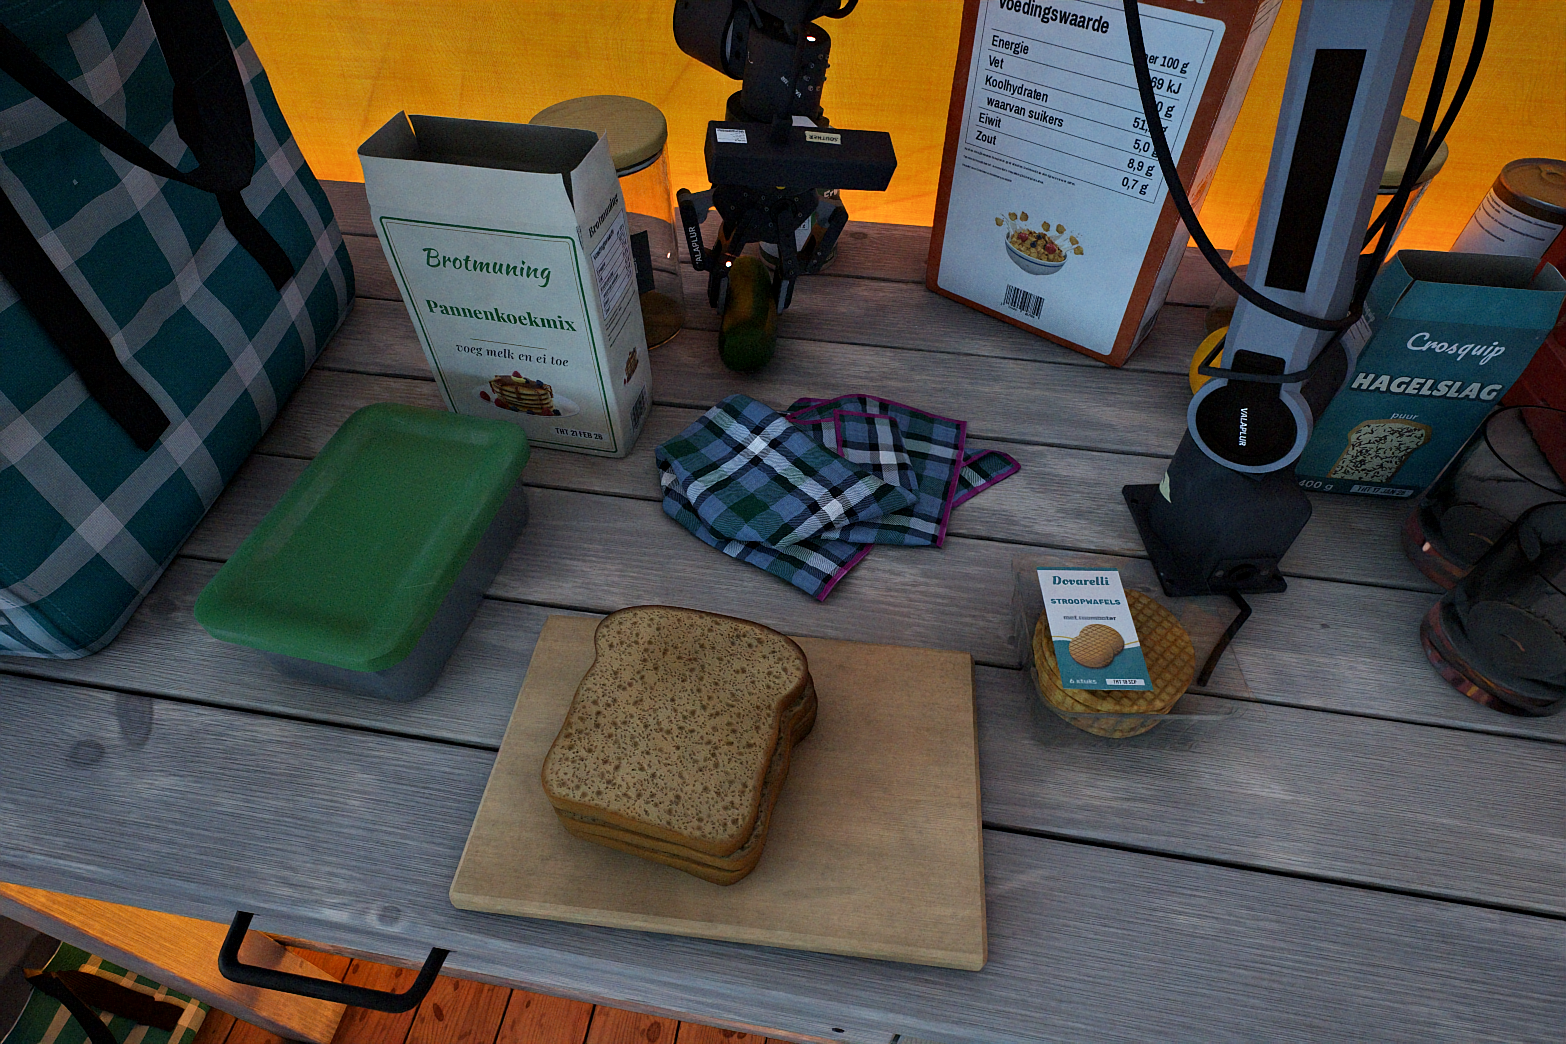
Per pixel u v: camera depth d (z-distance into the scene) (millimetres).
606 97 642
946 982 399
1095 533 579
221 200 571
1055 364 698
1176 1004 392
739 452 592
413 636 452
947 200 699
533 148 528
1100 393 673
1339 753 473
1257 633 525
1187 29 519
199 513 576
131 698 502
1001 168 651
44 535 463
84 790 465
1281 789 459
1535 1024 385
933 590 549
